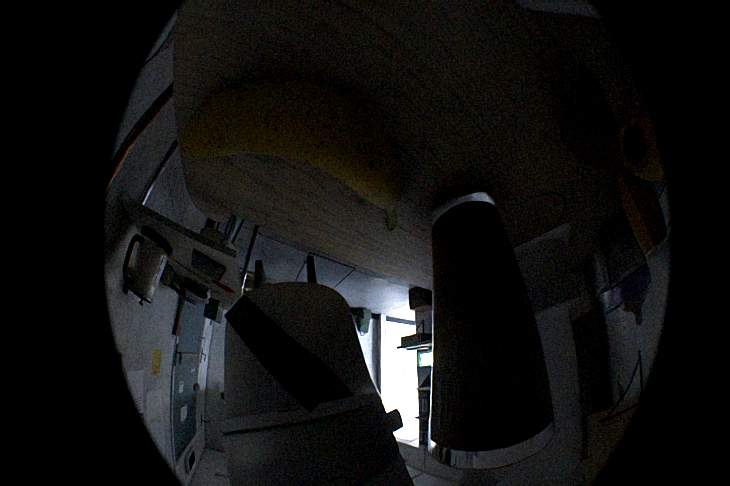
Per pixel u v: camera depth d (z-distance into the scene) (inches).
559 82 2.72
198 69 2.25
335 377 2.15
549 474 3.84
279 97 2.61
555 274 6.85
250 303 2.76
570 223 6.91
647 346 6.98
